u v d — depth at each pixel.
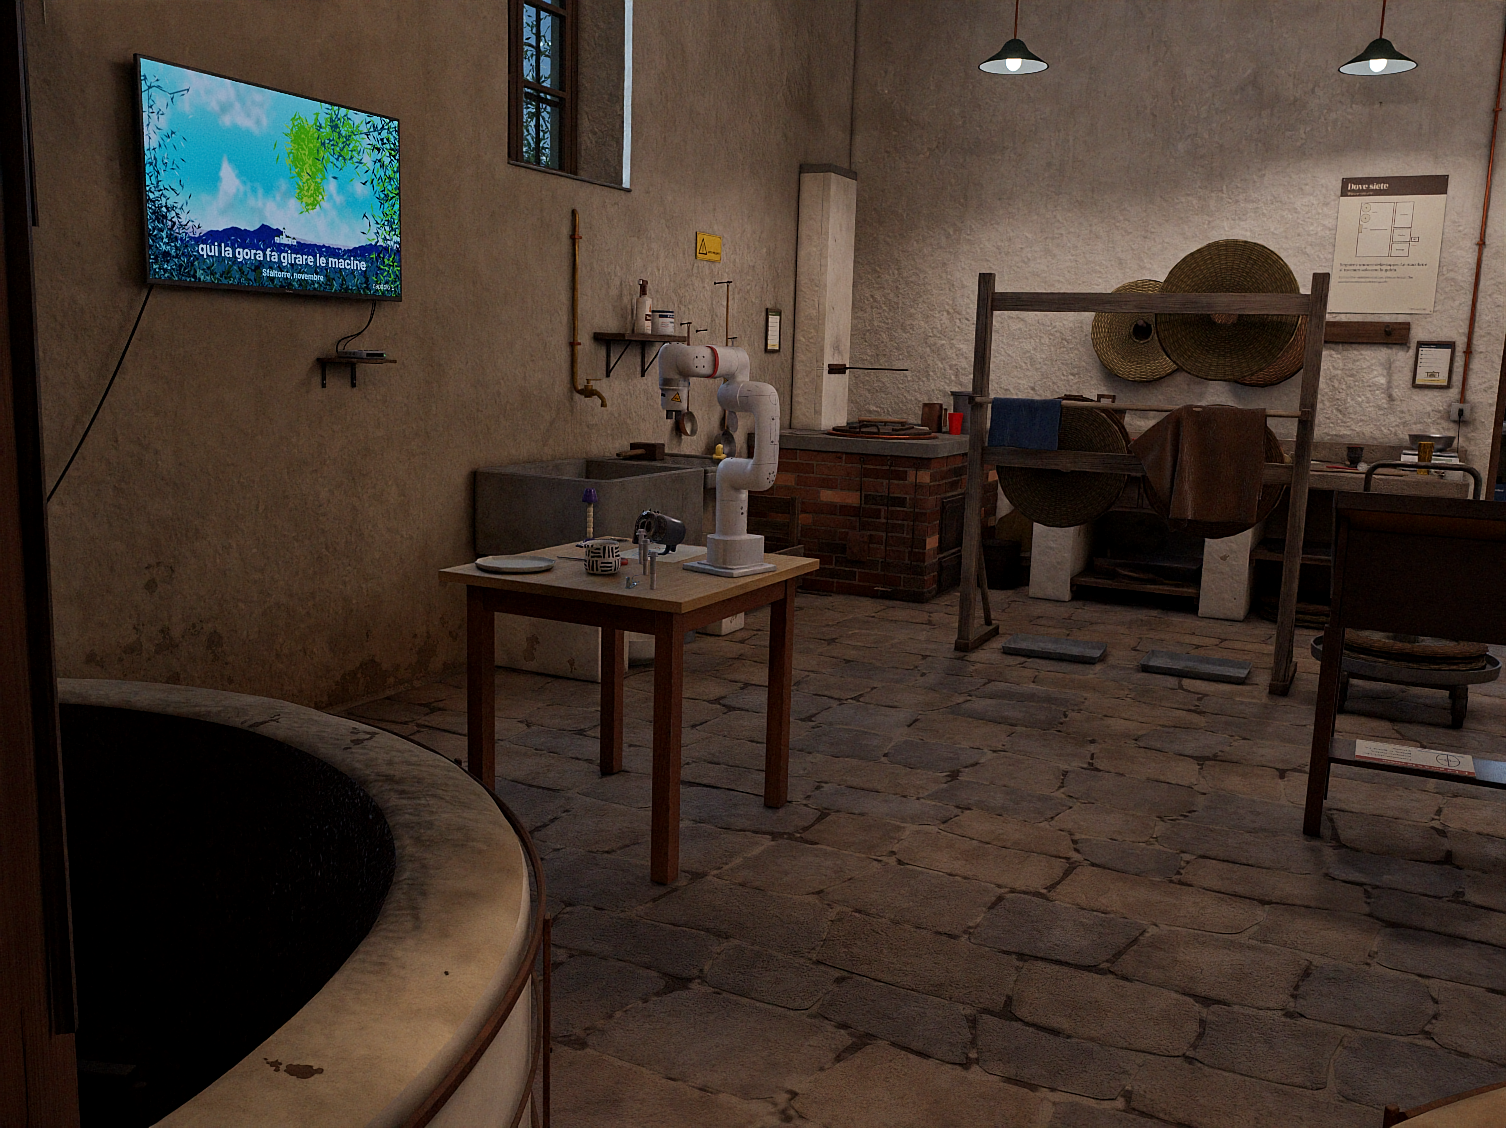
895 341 8.056
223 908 2.152
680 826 3.545
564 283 5.500
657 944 2.830
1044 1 7.373
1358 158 6.756
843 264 7.601
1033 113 7.485
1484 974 2.809
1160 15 7.103
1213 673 5.341
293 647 4.340
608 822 3.552
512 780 3.874
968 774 4.059
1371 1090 2.341
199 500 3.939
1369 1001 2.672
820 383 7.525
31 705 0.340
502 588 3.187
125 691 2.503
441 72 4.693
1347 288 6.855
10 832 0.327
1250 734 4.592
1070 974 2.750
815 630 6.095
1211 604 6.669
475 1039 1.336
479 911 1.587
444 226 4.794
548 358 5.452
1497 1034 2.553
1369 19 6.649
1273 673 5.170
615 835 3.459
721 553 3.346
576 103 5.927
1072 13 7.312
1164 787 3.988
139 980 2.188
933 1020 2.542
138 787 2.351
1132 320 7.235
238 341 4.009
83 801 2.368
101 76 3.511
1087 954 2.844
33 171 0.339
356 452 4.509
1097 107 7.319
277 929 2.023
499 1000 1.442
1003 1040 2.475
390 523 4.700
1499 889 3.276
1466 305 6.620
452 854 1.755
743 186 6.829
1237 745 4.456
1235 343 5.201
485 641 3.315
